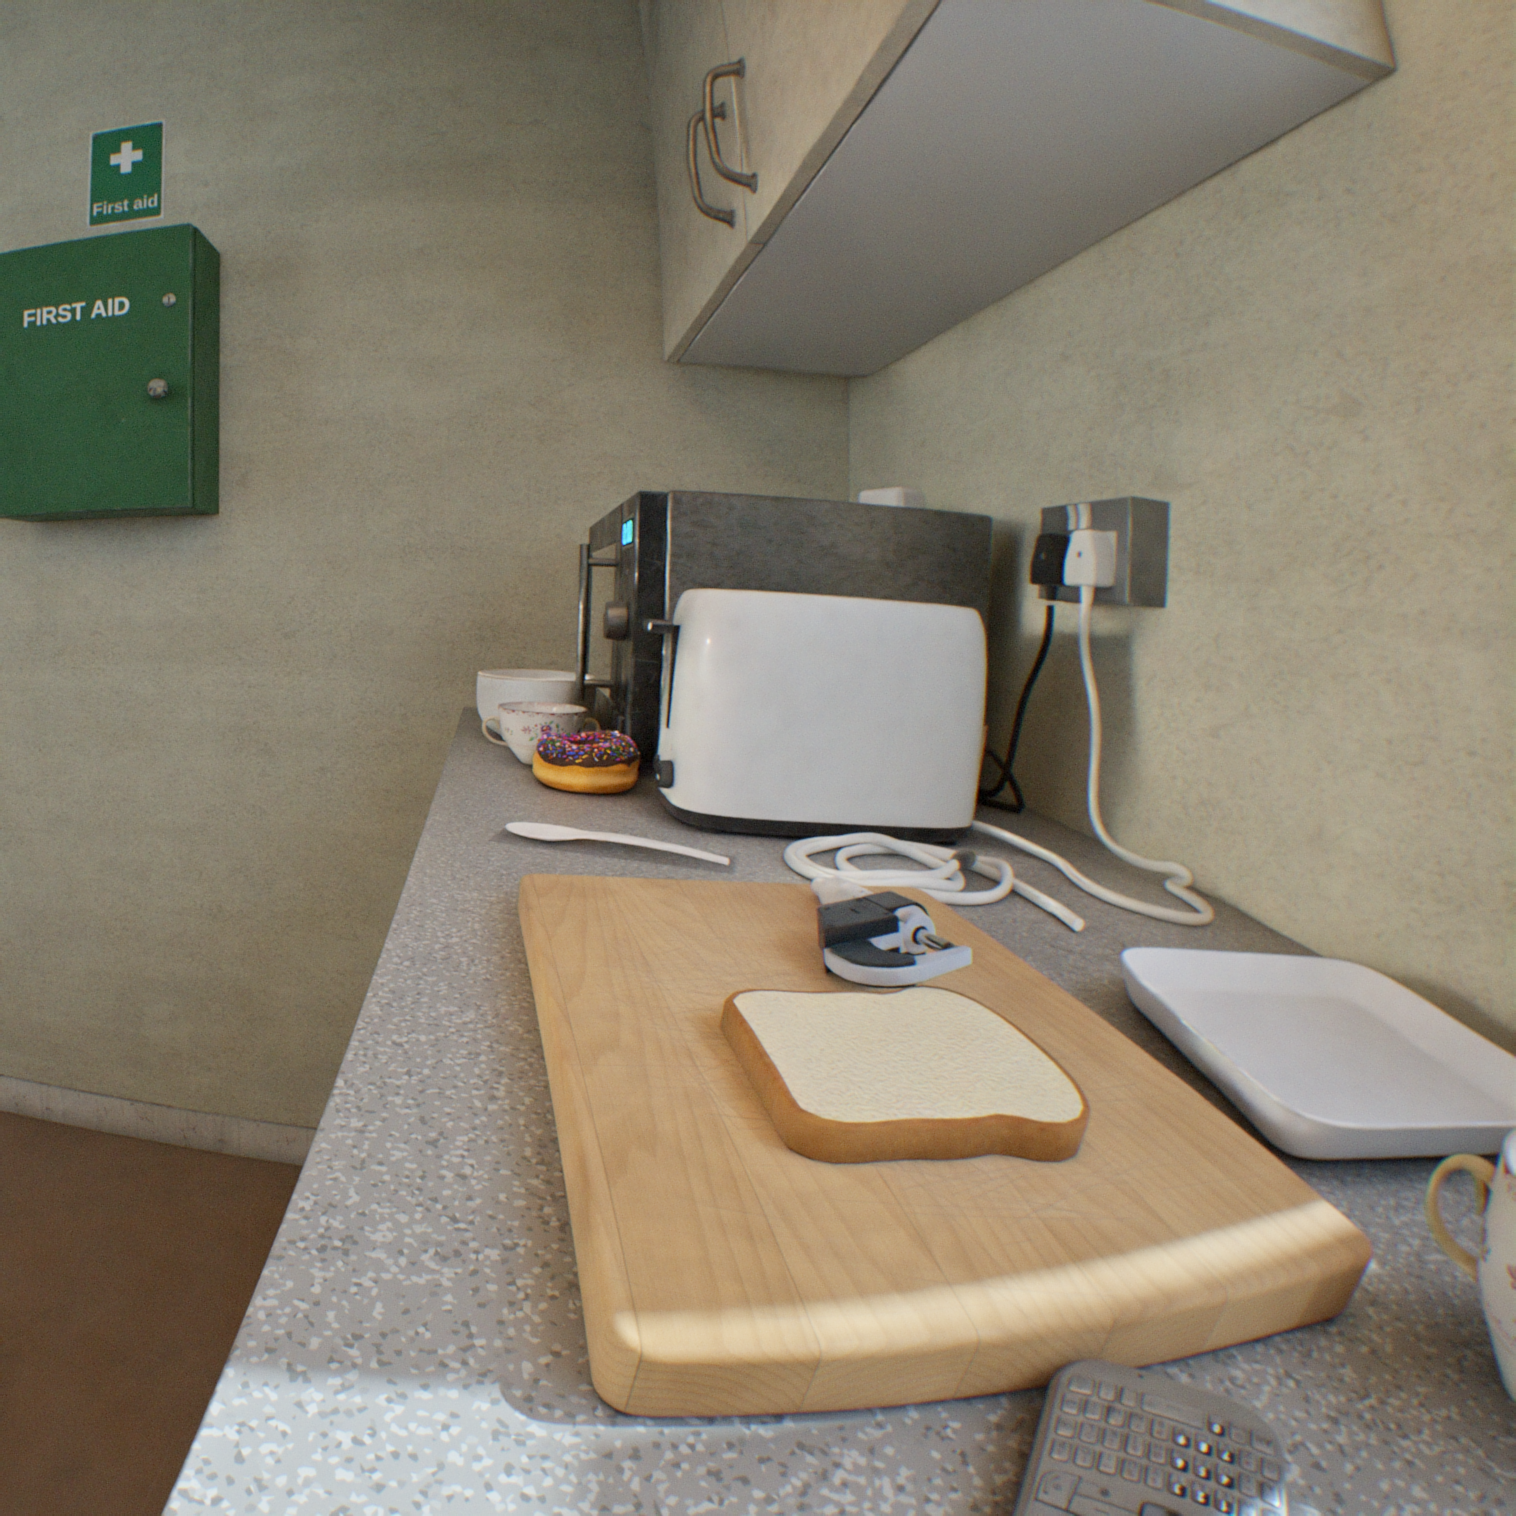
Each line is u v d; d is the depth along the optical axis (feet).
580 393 4.347
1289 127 0.903
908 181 1.778
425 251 4.404
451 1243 0.773
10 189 4.916
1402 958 0.867
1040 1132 0.663
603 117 4.000
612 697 3.275
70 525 5.213
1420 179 0.636
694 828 2.245
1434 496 0.778
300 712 5.059
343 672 4.955
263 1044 5.503
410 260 4.434
